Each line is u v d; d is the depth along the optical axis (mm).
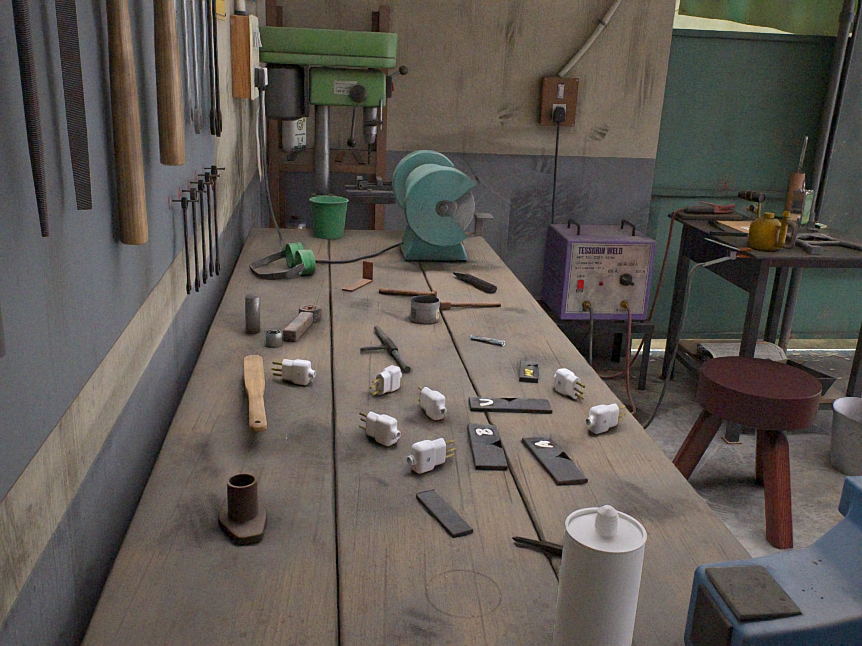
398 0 3315
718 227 3238
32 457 587
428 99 3452
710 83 3642
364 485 972
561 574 517
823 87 3715
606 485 999
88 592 800
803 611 631
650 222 3810
